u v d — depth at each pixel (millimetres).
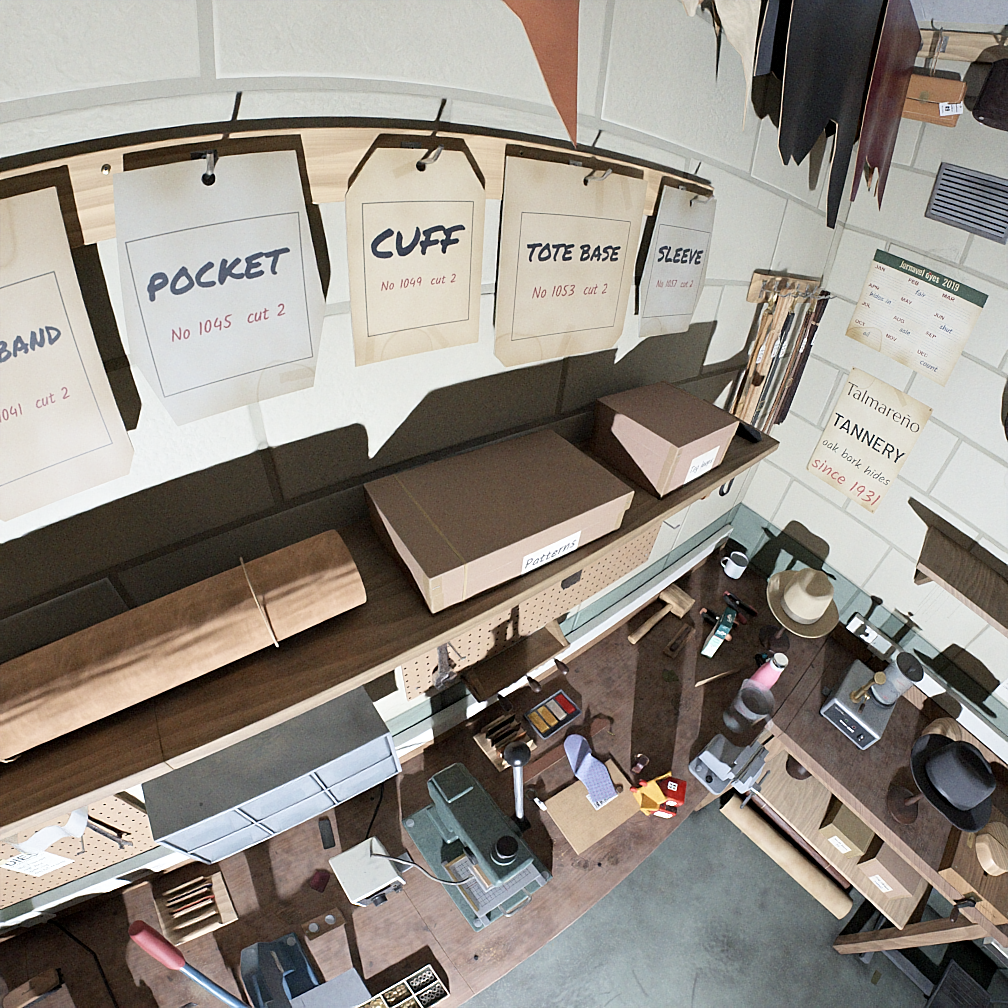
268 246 323
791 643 1493
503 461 616
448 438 630
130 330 289
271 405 450
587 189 468
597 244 527
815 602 1249
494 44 339
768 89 565
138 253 262
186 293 303
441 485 566
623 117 471
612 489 584
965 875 722
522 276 494
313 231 373
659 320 688
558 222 476
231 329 344
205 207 274
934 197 783
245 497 490
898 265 954
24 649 379
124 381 339
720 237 730
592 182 466
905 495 1169
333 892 843
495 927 814
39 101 176
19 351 237
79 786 288
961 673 1088
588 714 1282
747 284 878
